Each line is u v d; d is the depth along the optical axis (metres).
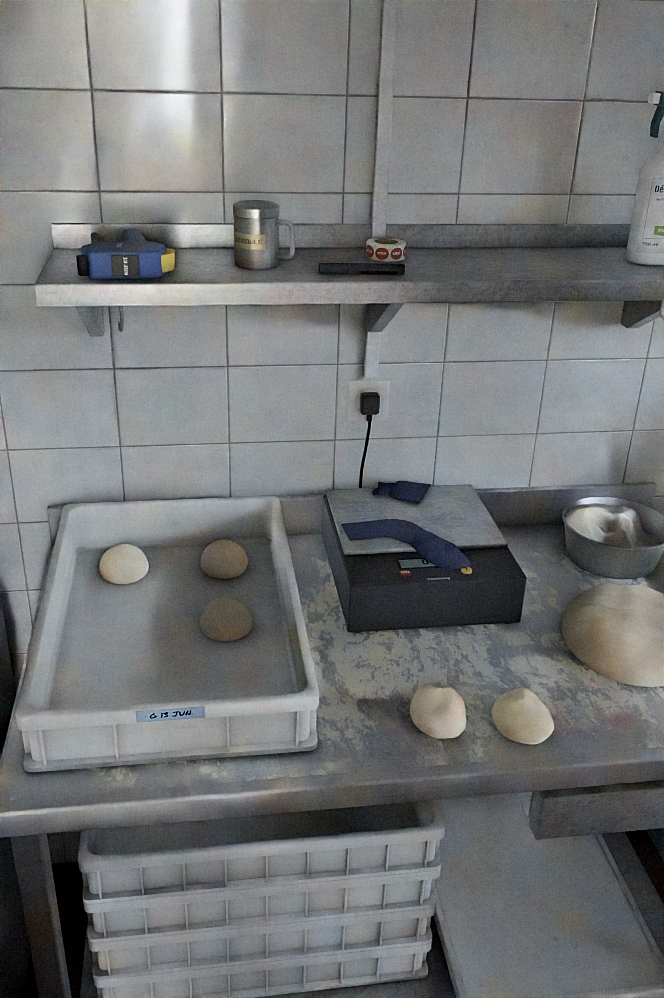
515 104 1.571
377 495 1.784
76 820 1.223
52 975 1.389
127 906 1.536
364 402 1.755
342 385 1.759
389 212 1.623
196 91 1.494
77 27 1.427
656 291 1.504
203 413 1.745
